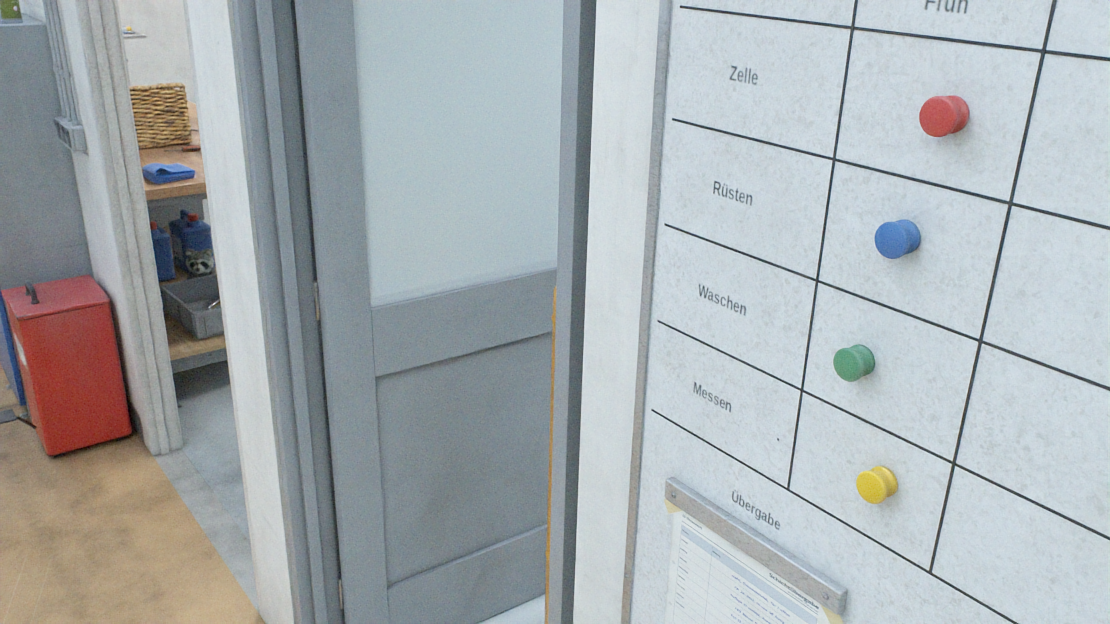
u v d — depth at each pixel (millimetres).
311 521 2255
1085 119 605
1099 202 609
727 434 938
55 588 2760
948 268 705
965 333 705
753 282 866
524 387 2483
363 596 2385
